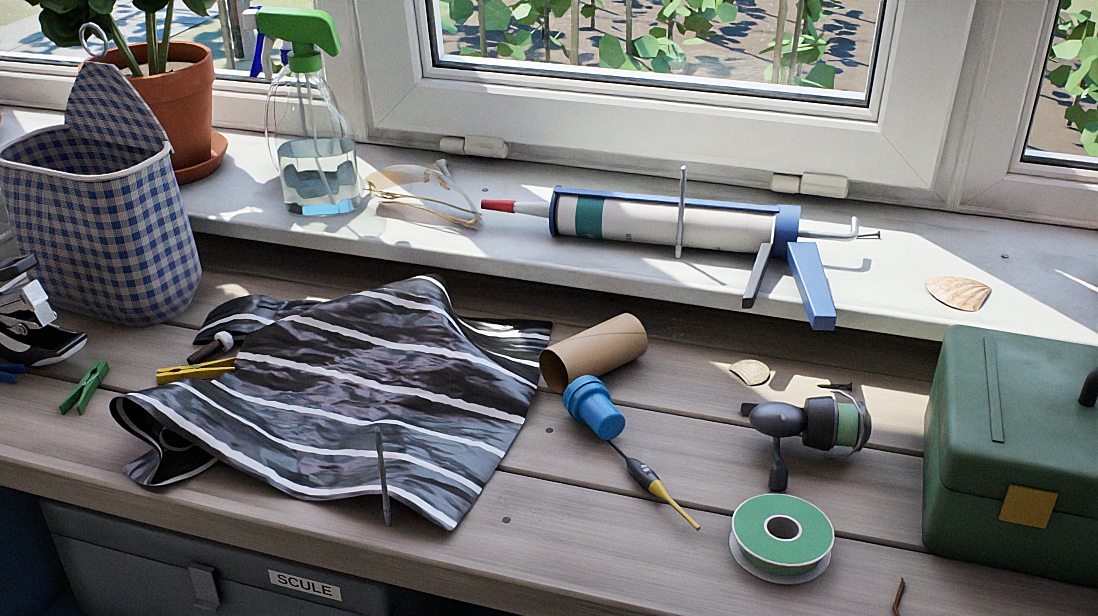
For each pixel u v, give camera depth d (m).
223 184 1.132
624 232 0.978
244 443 0.793
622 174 1.149
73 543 1.056
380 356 0.903
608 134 1.109
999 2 0.939
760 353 0.944
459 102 1.141
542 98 1.106
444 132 1.172
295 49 0.977
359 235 1.018
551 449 0.821
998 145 1.012
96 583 1.084
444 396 0.863
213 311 0.991
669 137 1.089
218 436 0.791
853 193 1.083
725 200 1.087
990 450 0.660
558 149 1.165
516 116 1.130
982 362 0.751
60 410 0.859
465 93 1.131
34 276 0.989
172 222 0.966
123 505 0.790
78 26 1.018
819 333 0.972
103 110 0.976
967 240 1.003
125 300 0.958
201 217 1.061
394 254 1.008
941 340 0.877
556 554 0.717
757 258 0.924
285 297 1.036
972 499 0.674
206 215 1.062
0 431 0.841
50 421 0.853
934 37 0.937
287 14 0.956
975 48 0.971
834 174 1.057
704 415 0.860
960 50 0.937
